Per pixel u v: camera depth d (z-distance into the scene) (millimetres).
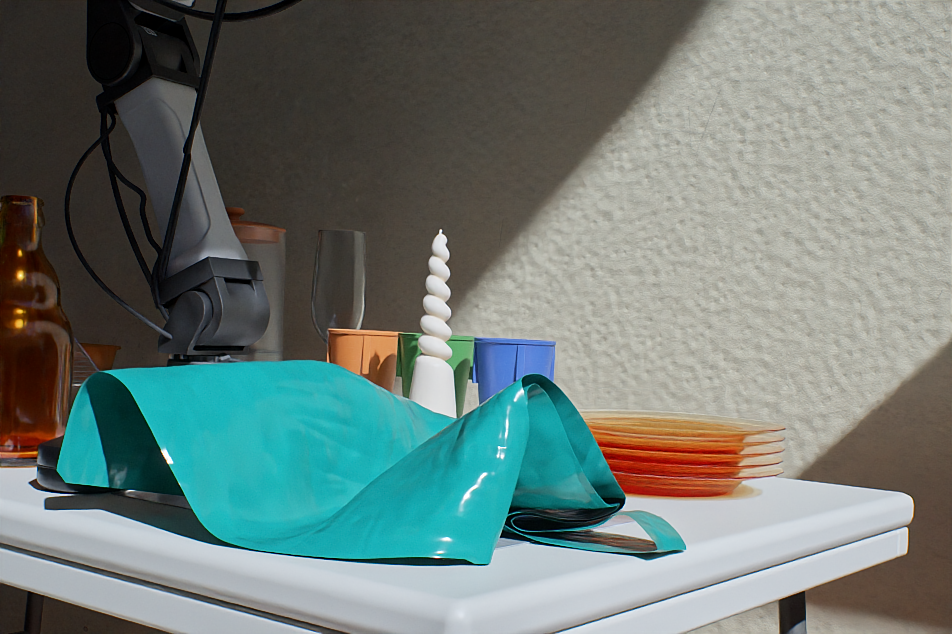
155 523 717
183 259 1129
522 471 711
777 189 1286
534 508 726
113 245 1958
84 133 2014
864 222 1230
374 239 1623
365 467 795
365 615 582
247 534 675
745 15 1315
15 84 2139
